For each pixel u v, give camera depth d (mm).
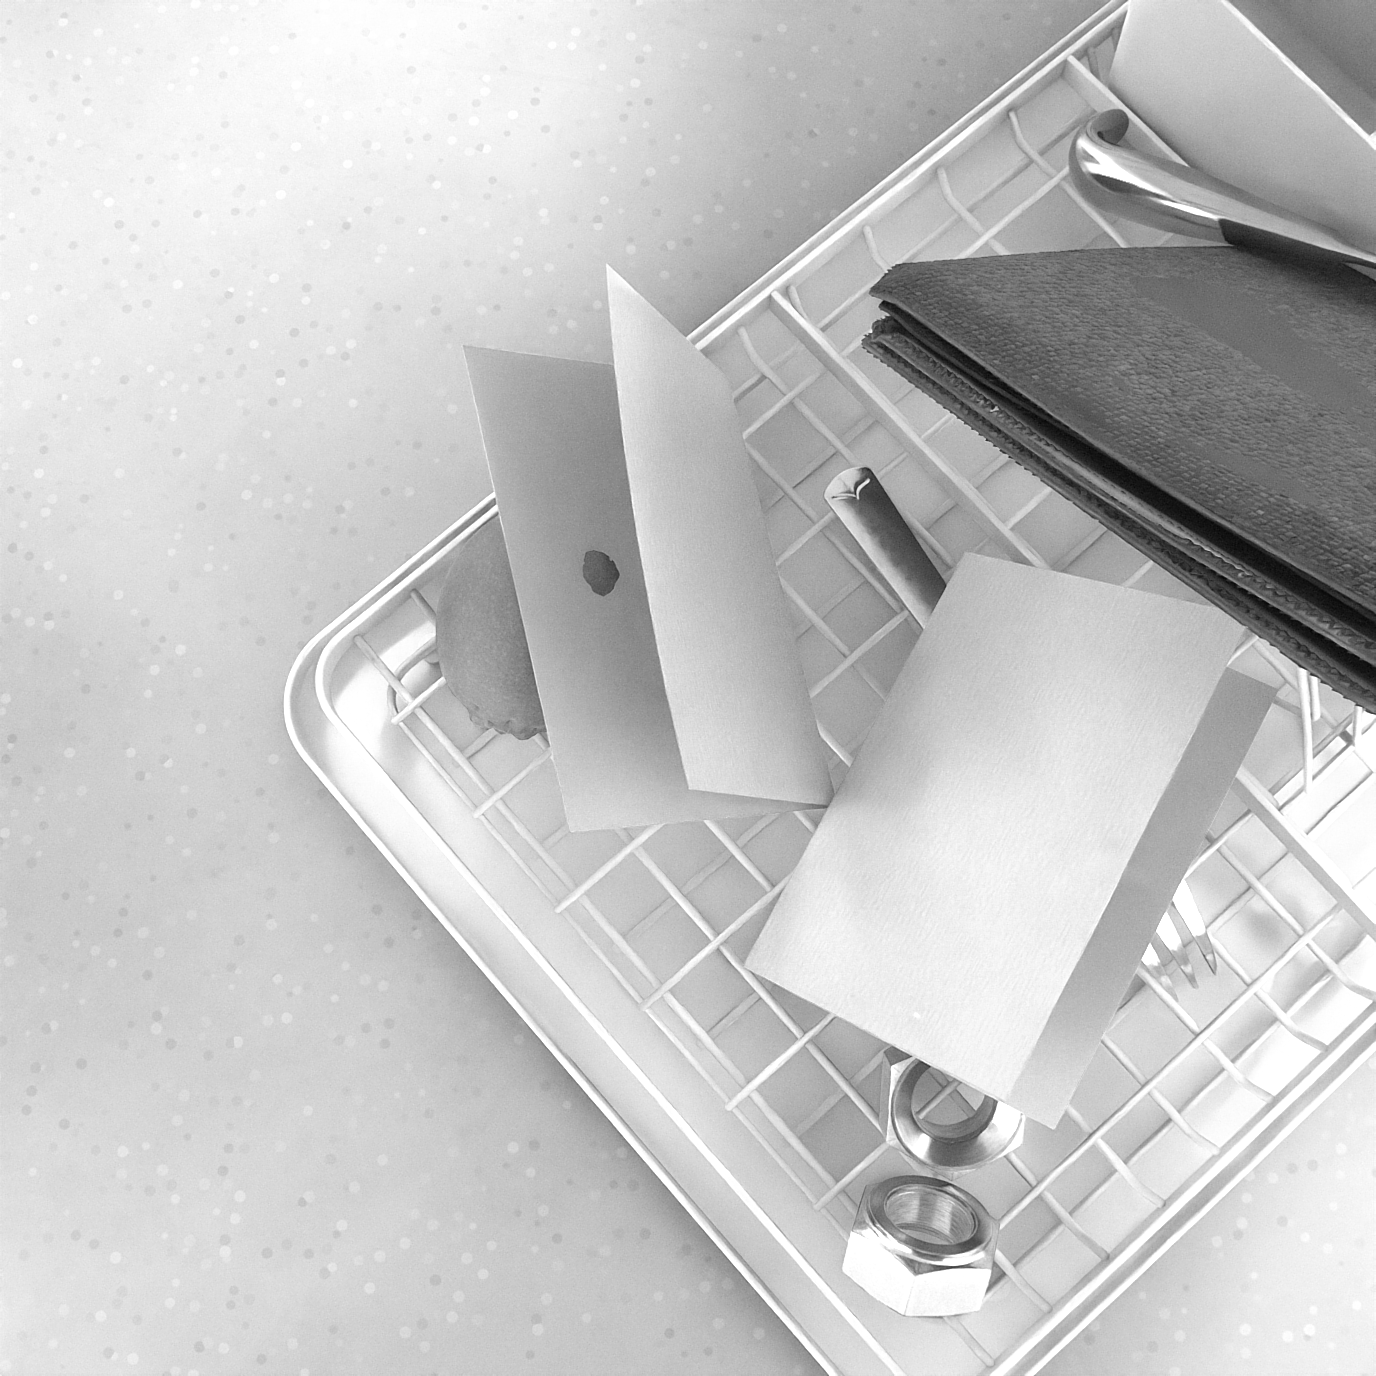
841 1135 542
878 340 446
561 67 629
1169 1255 537
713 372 563
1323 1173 541
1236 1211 539
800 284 605
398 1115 548
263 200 619
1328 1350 530
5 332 609
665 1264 538
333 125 625
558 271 611
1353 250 519
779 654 543
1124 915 505
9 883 566
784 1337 533
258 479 595
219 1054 553
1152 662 490
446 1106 549
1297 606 362
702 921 544
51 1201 543
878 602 579
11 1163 546
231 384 603
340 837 568
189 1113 549
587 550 517
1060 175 596
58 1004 557
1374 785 564
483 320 607
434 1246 540
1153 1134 534
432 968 559
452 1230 541
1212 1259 536
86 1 638
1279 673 561
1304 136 524
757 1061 547
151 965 560
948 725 525
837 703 572
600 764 494
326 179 620
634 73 628
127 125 626
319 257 613
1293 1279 534
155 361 605
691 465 518
